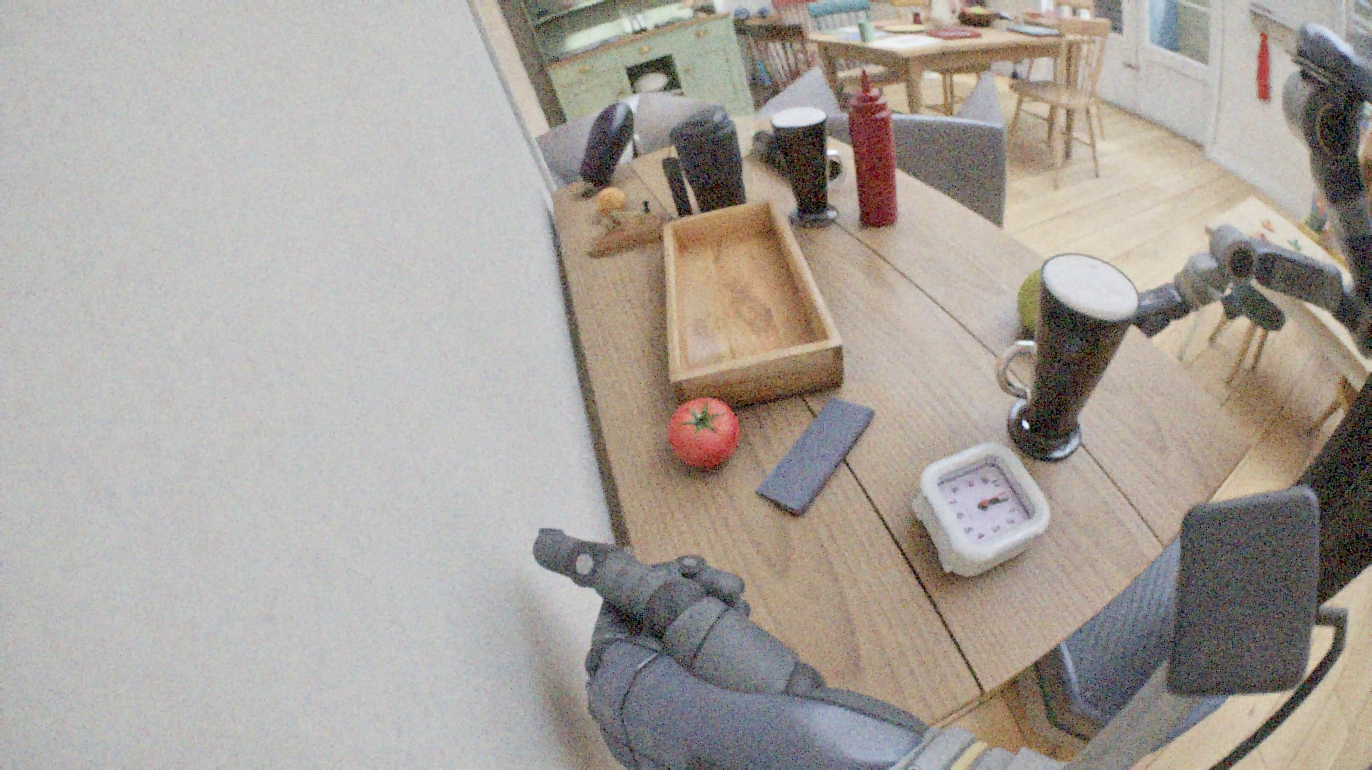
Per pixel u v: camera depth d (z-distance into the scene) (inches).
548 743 6.05
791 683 4.81
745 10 120.84
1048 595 10.20
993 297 18.23
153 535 2.00
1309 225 23.73
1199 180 65.07
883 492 14.13
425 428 6.99
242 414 3.35
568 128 72.15
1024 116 102.25
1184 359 42.13
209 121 3.31
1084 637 23.06
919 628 11.04
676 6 124.50
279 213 4.60
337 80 6.81
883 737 3.91
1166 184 67.09
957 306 18.48
